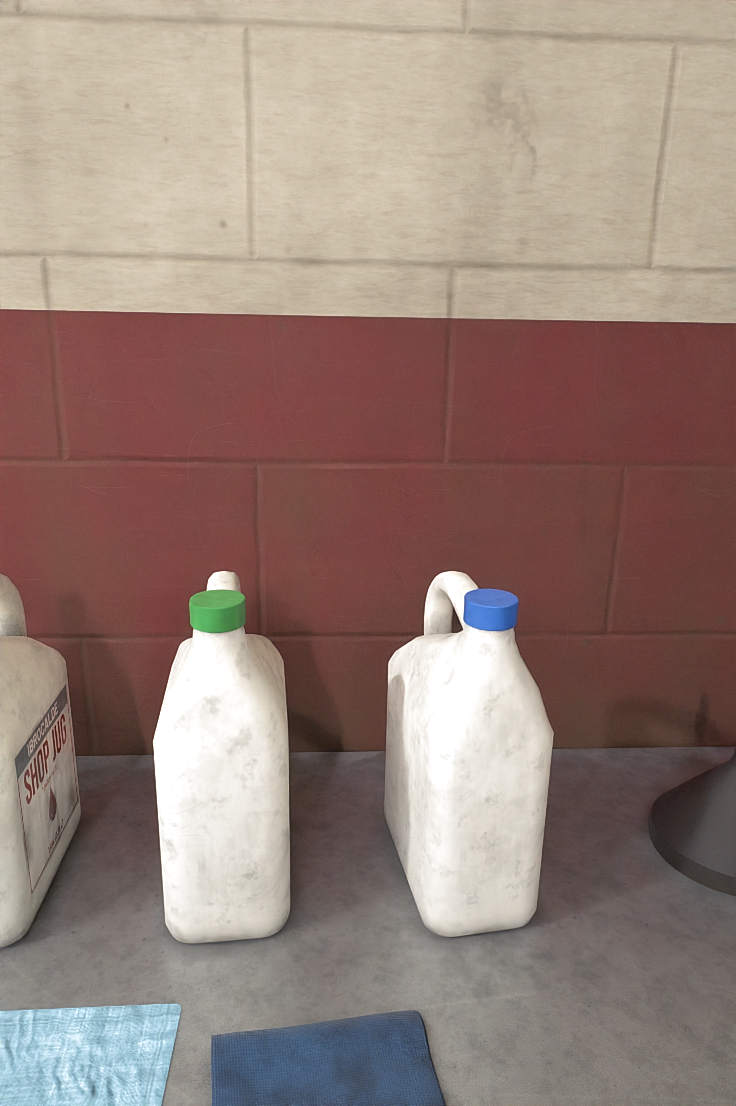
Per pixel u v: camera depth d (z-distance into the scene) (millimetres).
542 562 898
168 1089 531
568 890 721
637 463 870
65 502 846
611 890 722
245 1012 590
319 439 842
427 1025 582
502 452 858
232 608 589
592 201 787
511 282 806
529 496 874
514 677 612
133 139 747
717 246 807
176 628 896
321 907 694
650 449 866
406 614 907
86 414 820
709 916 694
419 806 656
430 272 798
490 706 607
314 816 819
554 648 931
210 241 777
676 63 755
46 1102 520
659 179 785
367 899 705
